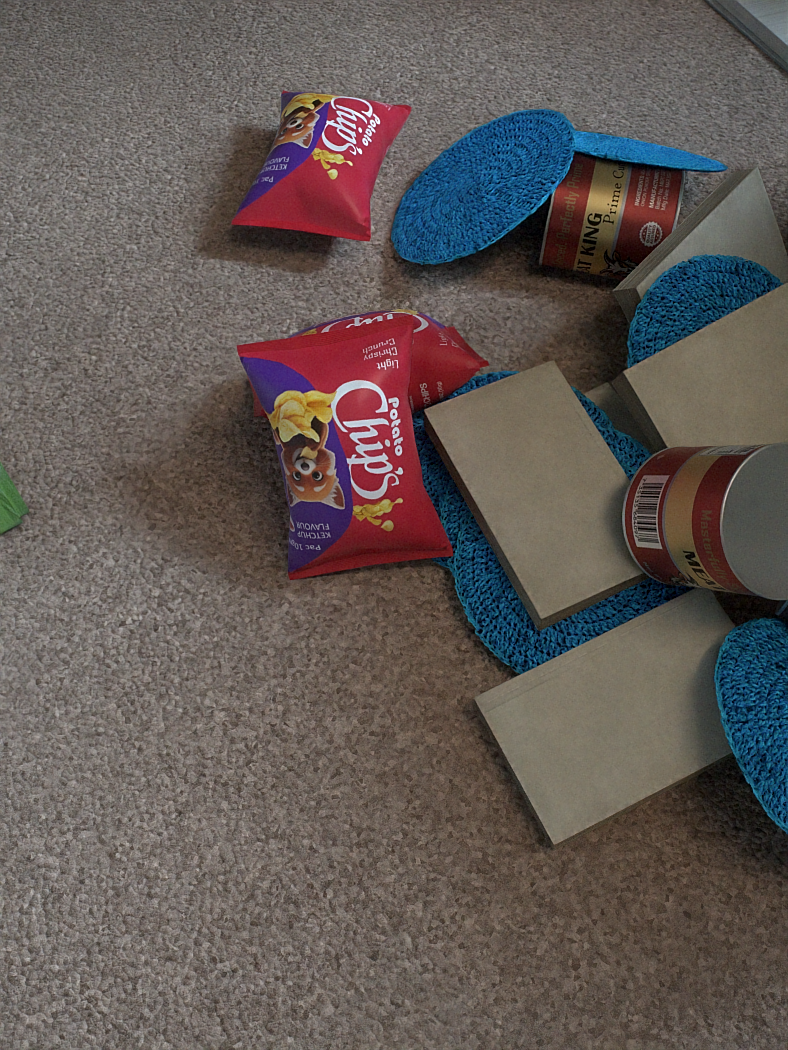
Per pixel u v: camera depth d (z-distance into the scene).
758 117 1.088
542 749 0.723
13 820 0.717
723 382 0.819
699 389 0.815
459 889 0.702
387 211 1.009
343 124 0.948
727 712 0.686
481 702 0.740
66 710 0.757
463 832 0.720
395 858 0.711
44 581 0.807
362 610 0.801
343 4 1.165
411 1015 0.663
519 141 0.958
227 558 0.820
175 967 0.674
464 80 1.106
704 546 0.683
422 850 0.714
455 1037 0.657
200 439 0.875
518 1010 0.666
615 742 0.722
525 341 0.934
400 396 0.746
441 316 0.946
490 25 1.152
